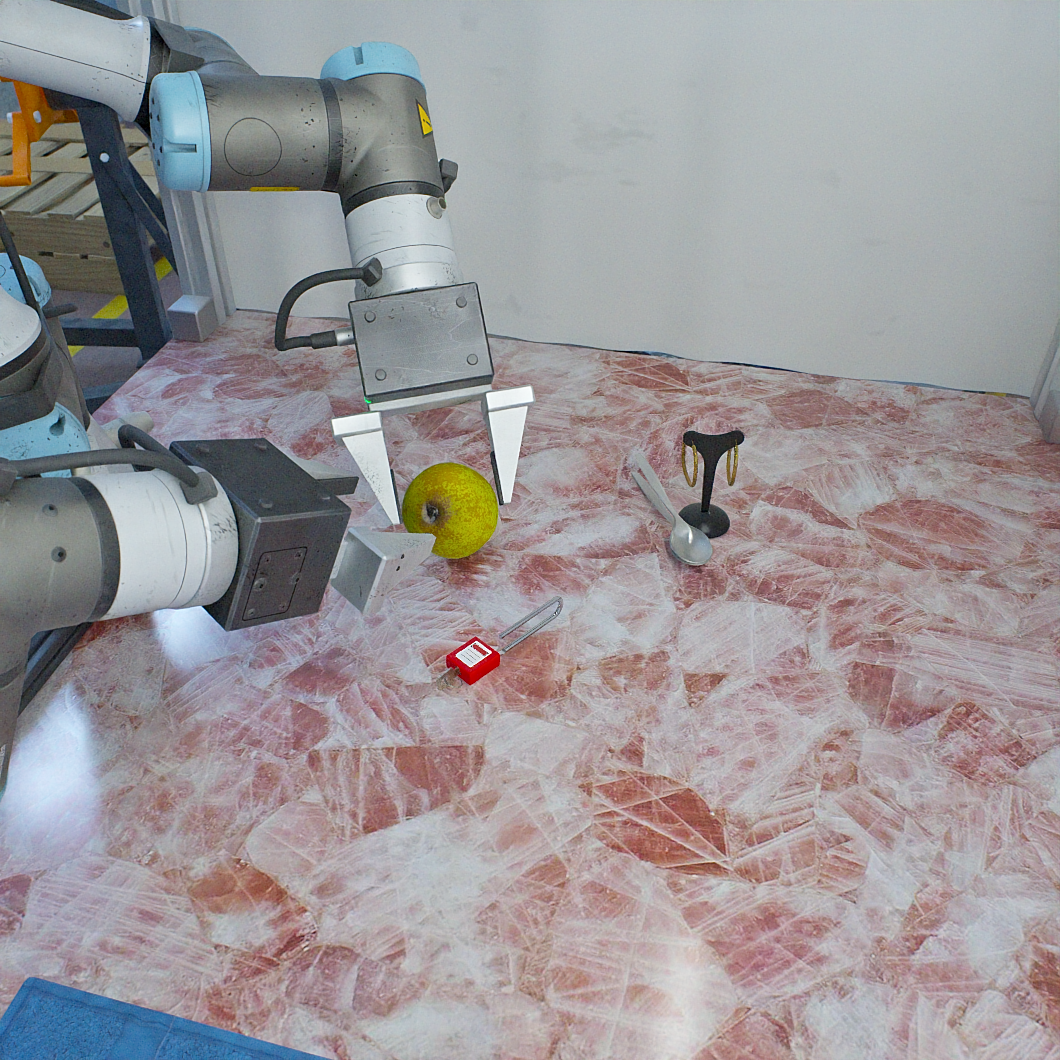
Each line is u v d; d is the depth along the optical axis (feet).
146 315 7.828
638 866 1.867
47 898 1.807
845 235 3.004
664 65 2.830
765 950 1.735
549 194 3.138
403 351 1.813
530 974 1.702
